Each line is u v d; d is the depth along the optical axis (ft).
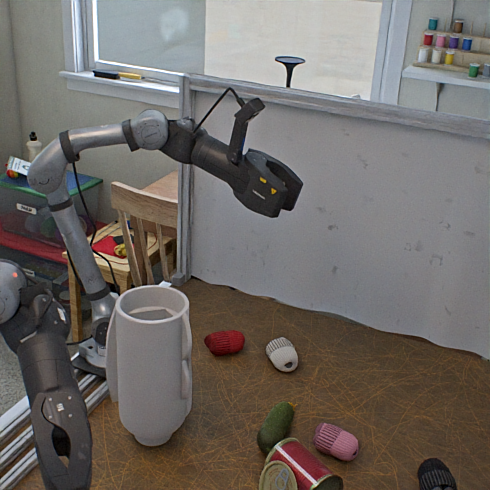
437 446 4.542
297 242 5.822
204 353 5.348
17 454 4.253
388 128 5.143
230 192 5.935
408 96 8.204
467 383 5.178
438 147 5.035
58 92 10.388
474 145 4.921
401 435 4.620
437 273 5.435
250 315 5.881
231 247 6.149
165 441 4.434
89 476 2.679
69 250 4.646
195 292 6.182
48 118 10.657
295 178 4.229
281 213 5.814
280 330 5.696
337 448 4.304
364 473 4.288
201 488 4.108
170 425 4.265
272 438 4.327
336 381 5.116
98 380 4.959
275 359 5.123
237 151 4.158
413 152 5.122
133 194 6.769
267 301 6.106
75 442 2.684
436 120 4.831
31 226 10.136
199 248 6.293
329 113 5.286
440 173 5.106
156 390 4.103
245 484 4.155
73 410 2.763
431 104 8.125
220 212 6.027
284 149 5.581
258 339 5.560
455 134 4.957
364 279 5.699
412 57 8.018
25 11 10.093
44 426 2.701
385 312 5.697
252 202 4.189
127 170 10.383
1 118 10.535
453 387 5.124
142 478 4.155
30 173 4.322
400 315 5.678
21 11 10.123
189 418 4.662
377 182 5.336
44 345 2.955
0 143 10.635
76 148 4.331
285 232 5.857
